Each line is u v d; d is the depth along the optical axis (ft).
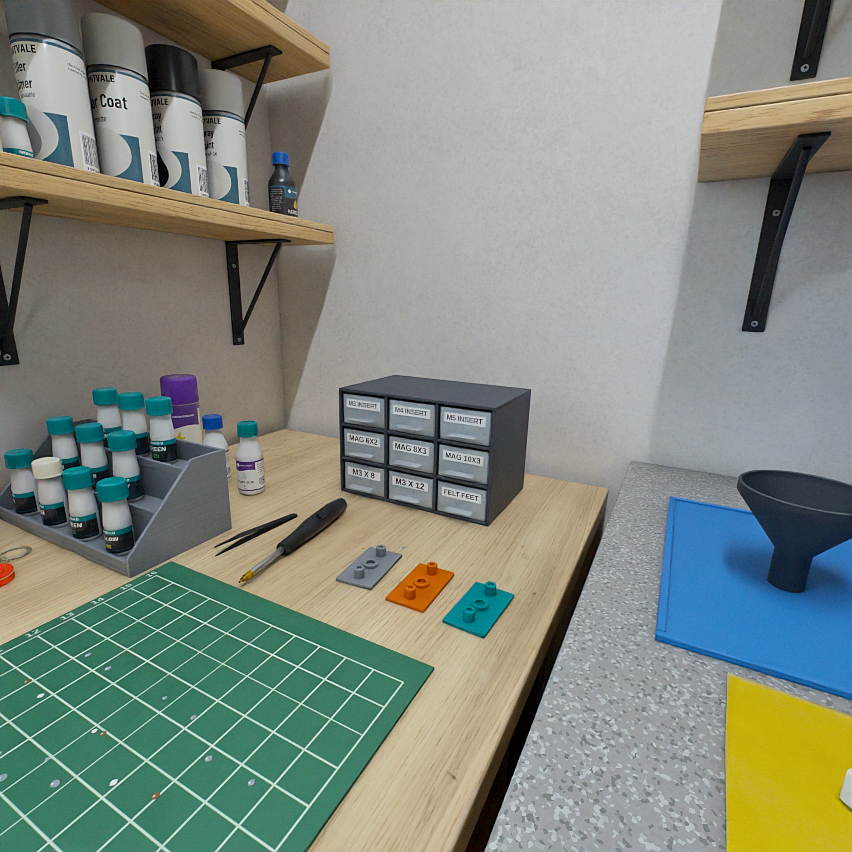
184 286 2.606
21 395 2.026
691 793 0.745
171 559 1.675
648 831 0.690
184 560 1.671
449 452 1.986
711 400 2.171
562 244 2.318
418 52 2.436
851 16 1.709
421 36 2.412
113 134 1.917
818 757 0.801
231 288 2.859
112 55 1.855
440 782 0.924
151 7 2.086
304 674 1.167
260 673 1.167
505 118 2.313
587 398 2.421
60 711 1.048
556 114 2.209
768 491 1.358
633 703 0.911
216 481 1.805
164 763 0.938
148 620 1.346
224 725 1.023
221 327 2.852
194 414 2.414
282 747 0.977
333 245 2.921
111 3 2.064
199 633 1.299
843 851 0.663
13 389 1.998
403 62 2.482
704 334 2.127
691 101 1.970
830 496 1.298
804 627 1.124
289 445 2.986
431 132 2.494
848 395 1.943
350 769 0.935
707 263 2.065
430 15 2.370
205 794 0.881
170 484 1.788
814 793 0.740
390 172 2.647
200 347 2.746
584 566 2.624
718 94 1.926
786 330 1.990
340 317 3.013
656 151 2.063
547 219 2.325
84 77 1.783
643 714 0.887
